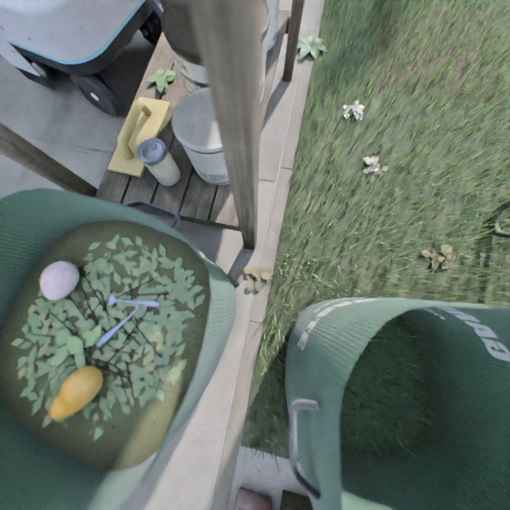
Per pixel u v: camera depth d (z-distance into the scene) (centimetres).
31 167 46.8
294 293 75.0
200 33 14.8
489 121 81.6
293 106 93.7
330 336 36.6
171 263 45.4
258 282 75.0
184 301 43.5
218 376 70.2
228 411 67.9
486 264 74.6
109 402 39.7
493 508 42.6
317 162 86.5
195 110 48.1
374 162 83.5
